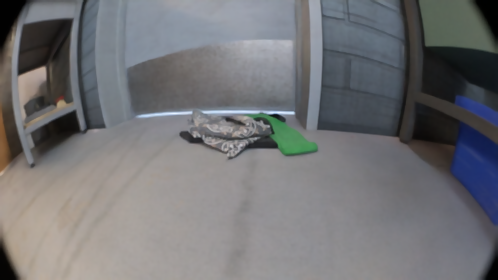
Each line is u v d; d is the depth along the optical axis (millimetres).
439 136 318
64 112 376
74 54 335
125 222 138
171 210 168
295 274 100
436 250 59
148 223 145
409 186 172
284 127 426
